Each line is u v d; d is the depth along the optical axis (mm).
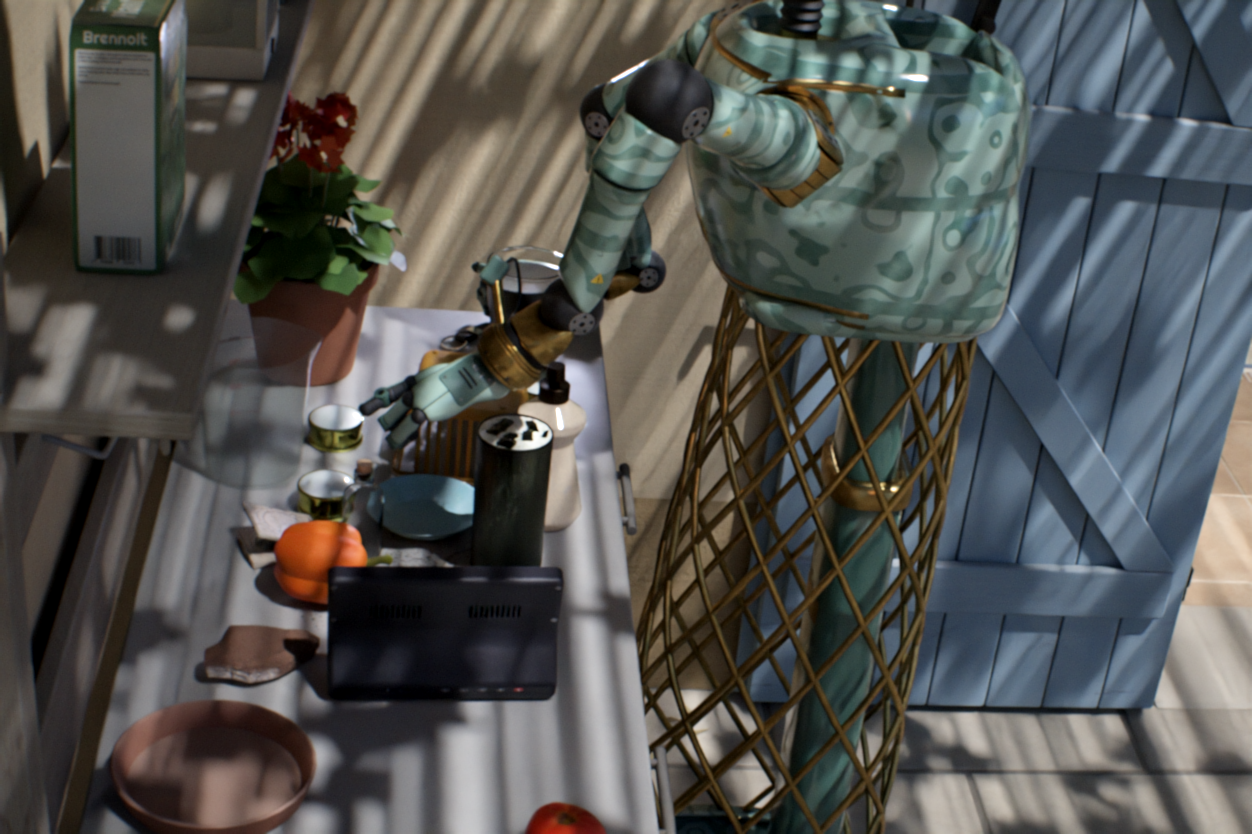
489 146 2755
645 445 3029
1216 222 2904
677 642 2252
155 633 1766
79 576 1638
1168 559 3177
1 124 1354
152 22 1285
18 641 1278
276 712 1649
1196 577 3788
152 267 1363
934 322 2052
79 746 1808
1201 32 2728
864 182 1965
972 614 3199
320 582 1809
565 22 2680
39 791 1362
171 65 1335
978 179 1987
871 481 2153
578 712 1755
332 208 2111
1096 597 3191
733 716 2602
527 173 2783
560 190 2803
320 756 1650
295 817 1577
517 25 2673
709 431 2340
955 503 3088
